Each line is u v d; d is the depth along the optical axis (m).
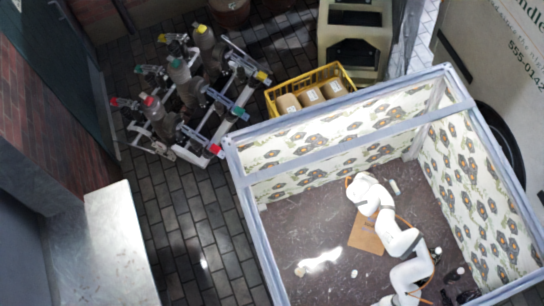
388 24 3.267
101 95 3.915
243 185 1.659
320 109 1.799
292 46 4.086
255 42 4.134
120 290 2.365
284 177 2.296
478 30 2.741
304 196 2.535
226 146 1.747
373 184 2.113
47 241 2.506
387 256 2.362
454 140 2.031
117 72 4.108
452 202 2.273
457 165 2.082
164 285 3.260
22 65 2.312
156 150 3.729
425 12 4.168
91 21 3.981
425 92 2.006
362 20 3.547
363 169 2.566
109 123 3.873
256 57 4.061
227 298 3.195
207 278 3.265
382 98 1.835
